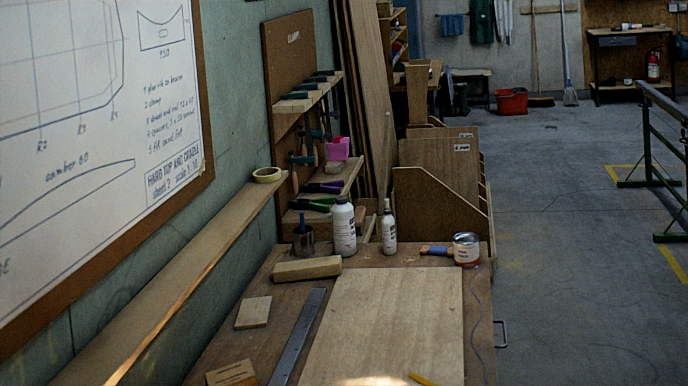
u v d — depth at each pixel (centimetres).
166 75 150.0
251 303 178.1
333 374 144.2
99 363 109.7
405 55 572.4
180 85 156.8
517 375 253.8
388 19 452.4
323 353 152.4
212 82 179.5
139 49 138.6
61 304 108.0
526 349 270.2
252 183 199.0
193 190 160.2
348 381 141.3
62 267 108.8
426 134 394.4
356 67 349.0
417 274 187.8
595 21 711.9
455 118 676.2
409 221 333.0
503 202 434.3
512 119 654.6
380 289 180.6
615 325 282.7
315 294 179.8
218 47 185.4
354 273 191.2
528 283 324.5
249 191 191.8
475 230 328.6
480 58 732.1
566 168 493.6
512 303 306.8
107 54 126.3
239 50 201.9
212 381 138.3
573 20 715.0
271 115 224.3
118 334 118.4
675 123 596.0
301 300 179.9
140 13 140.0
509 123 639.7
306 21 278.9
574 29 715.5
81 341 114.8
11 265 97.2
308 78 265.2
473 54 732.8
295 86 250.0
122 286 128.8
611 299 304.0
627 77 684.3
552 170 491.4
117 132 128.0
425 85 415.1
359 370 144.9
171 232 150.4
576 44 716.4
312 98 233.9
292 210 233.7
